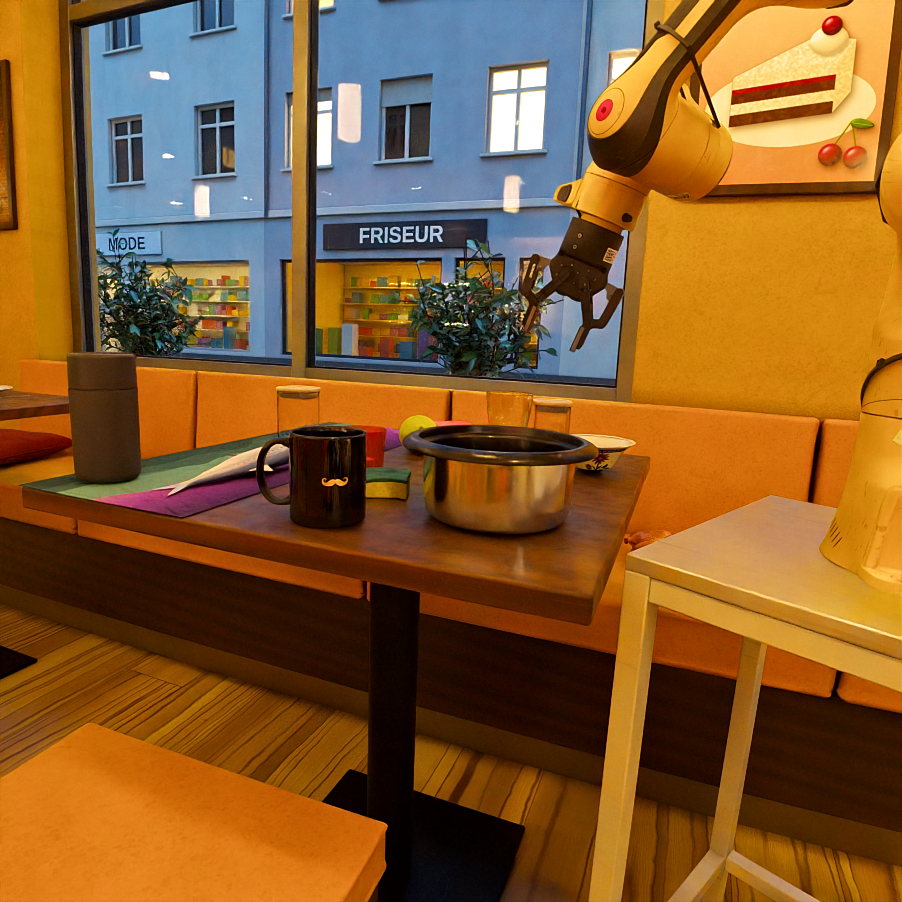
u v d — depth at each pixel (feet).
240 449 3.361
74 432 2.448
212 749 4.507
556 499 2.090
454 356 13.074
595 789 4.271
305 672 4.971
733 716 2.826
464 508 2.054
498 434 2.553
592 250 2.592
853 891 3.465
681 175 2.207
